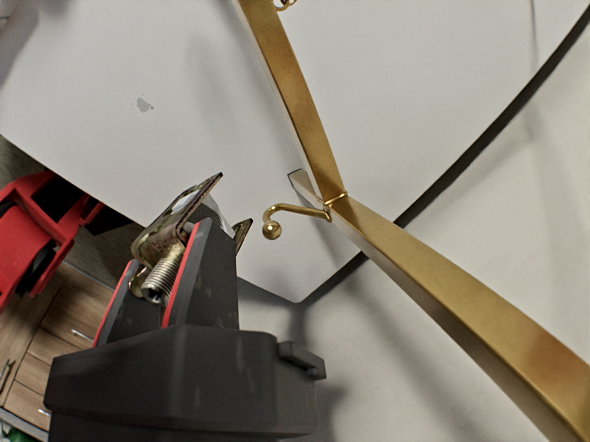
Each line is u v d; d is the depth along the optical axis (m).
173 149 0.204
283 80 0.106
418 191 0.239
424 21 0.155
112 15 0.137
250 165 0.217
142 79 0.170
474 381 0.147
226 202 0.235
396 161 0.221
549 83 0.182
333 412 0.228
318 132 0.121
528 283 0.148
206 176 0.220
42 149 0.187
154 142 0.199
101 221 0.894
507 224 0.183
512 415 0.111
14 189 0.377
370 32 0.162
